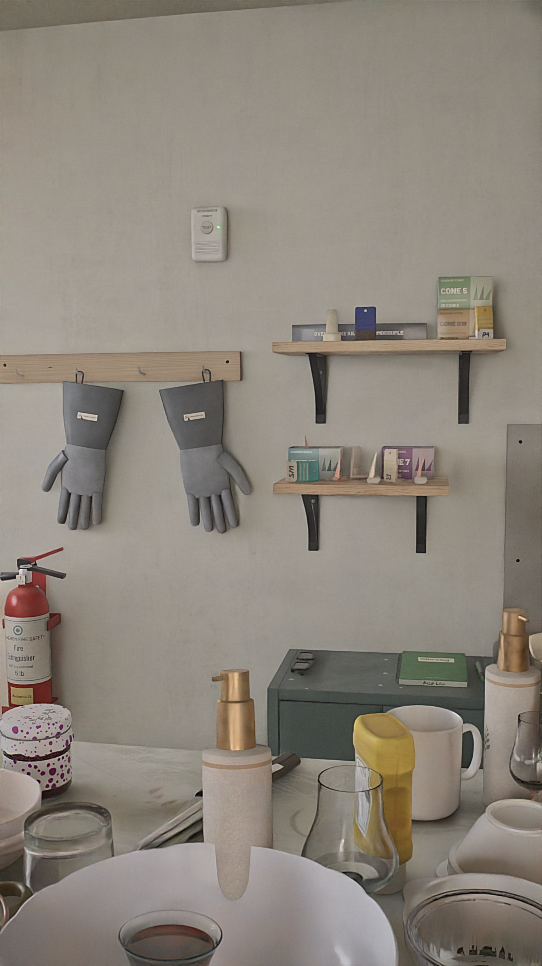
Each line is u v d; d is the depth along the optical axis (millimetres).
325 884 673
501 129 2023
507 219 2041
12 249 2247
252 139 2119
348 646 2202
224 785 710
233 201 2142
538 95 2002
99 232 2205
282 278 2140
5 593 2343
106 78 2164
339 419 2151
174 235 2174
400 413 2125
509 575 2106
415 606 2165
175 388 2156
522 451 2073
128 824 922
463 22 2013
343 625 2199
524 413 2077
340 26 2059
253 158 2124
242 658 2251
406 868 832
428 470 2042
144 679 2301
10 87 2206
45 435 2281
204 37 2114
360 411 2141
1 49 2201
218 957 670
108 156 2182
